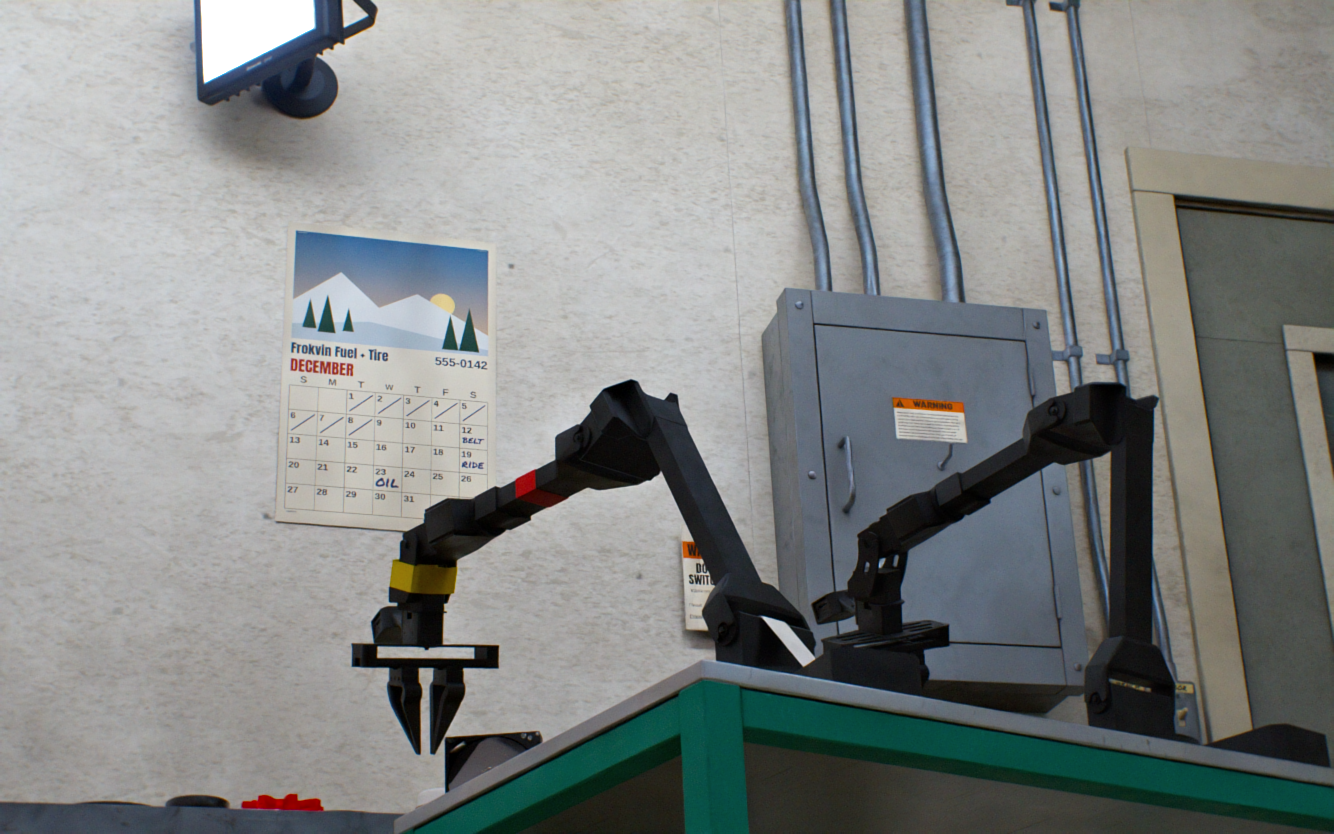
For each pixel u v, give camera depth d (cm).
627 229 339.7
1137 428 244.3
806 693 183.5
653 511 323.0
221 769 293.7
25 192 317.9
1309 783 212.4
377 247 328.0
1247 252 367.1
